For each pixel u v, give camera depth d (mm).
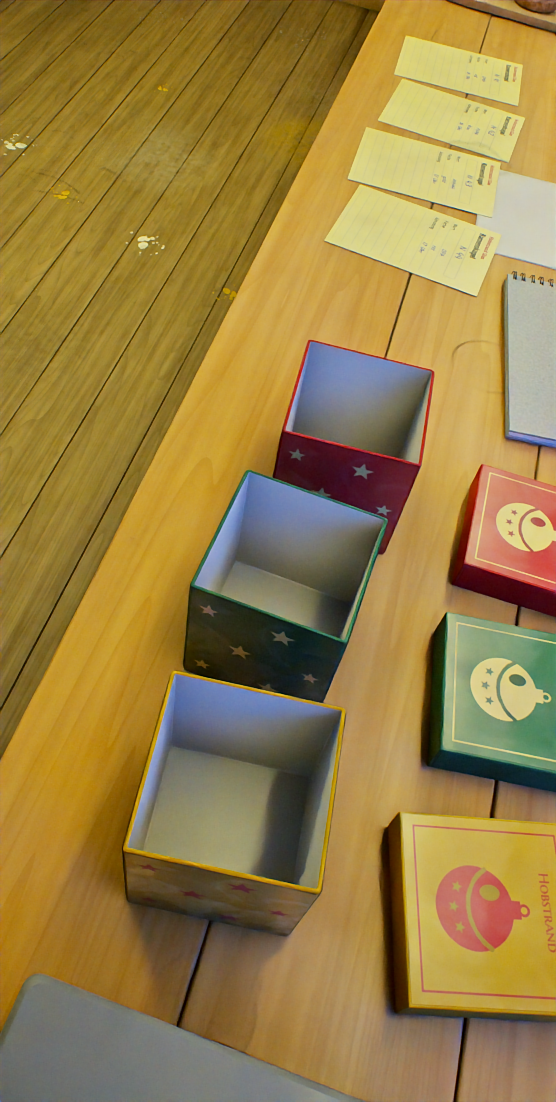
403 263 759
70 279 2029
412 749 491
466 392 674
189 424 614
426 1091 394
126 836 350
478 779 486
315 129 2577
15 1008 314
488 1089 397
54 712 475
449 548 581
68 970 402
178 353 1934
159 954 411
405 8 1069
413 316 720
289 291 716
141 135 2428
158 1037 314
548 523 571
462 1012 398
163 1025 317
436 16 1068
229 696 405
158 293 2045
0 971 398
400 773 482
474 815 474
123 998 398
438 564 572
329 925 430
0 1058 304
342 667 516
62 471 1693
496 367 696
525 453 644
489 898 422
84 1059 307
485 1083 398
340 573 518
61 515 1632
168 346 1942
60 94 2495
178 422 613
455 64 998
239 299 701
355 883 443
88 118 2442
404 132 893
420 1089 394
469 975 400
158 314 2000
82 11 2806
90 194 2234
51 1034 310
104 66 2621
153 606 523
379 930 432
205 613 440
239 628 440
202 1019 398
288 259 741
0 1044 307
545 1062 407
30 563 1561
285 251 747
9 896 417
